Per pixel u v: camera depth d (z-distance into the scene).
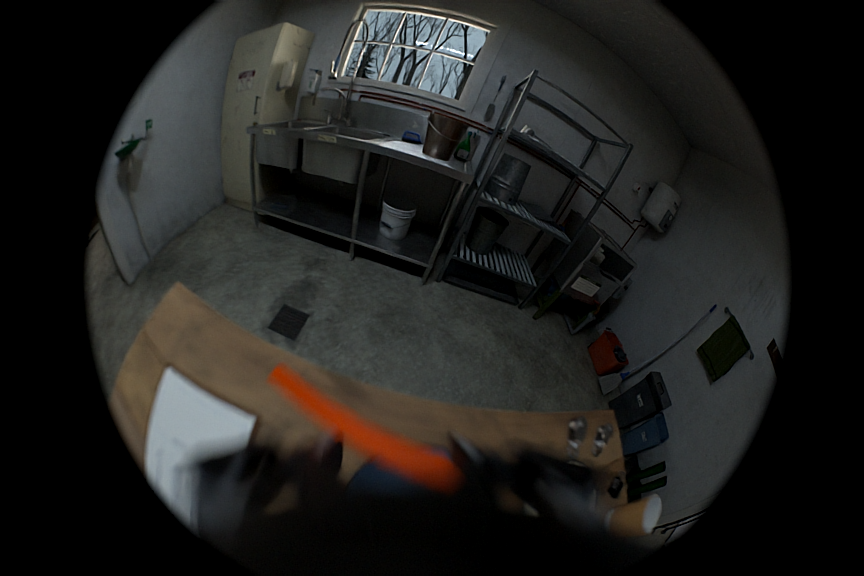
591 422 0.339
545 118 1.233
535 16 0.624
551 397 1.216
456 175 1.068
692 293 0.942
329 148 1.026
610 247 1.249
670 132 0.868
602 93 0.943
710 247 0.765
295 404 0.222
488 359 1.320
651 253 1.525
